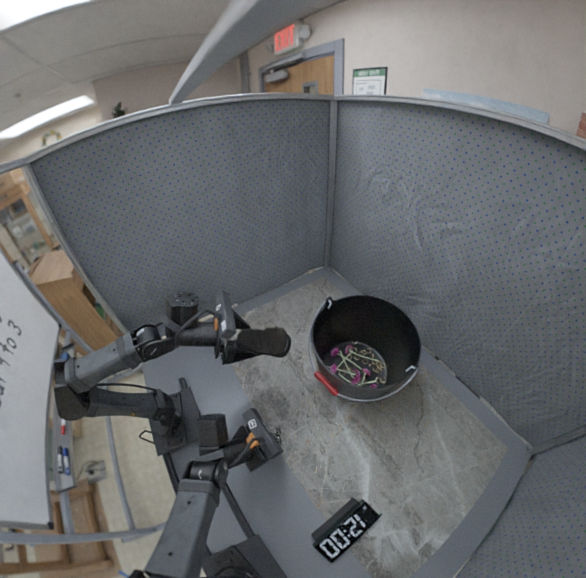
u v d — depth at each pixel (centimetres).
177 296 45.0
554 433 37.1
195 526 19.4
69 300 116.2
